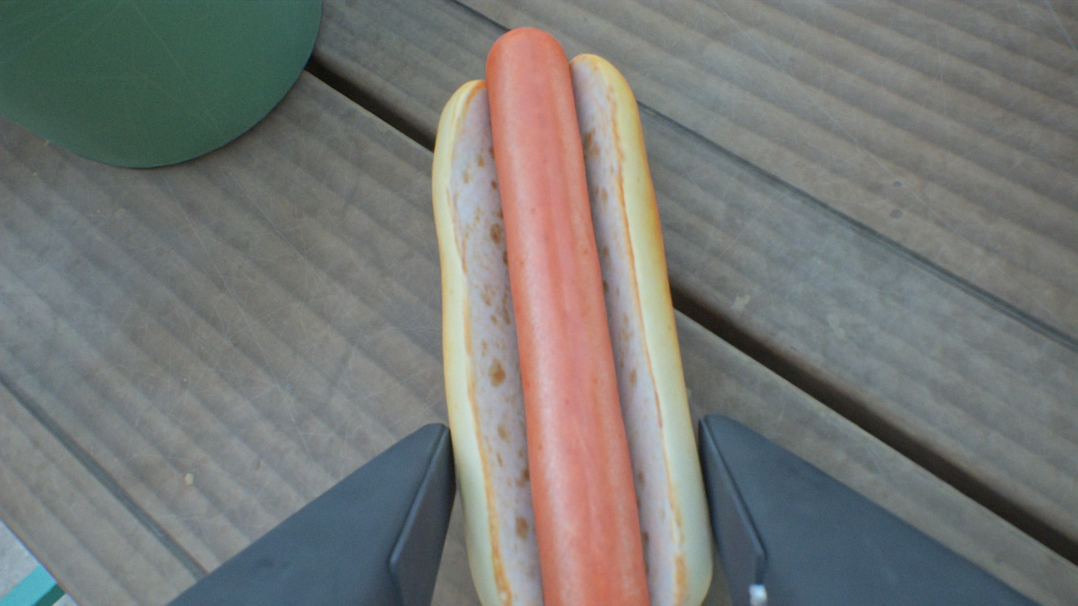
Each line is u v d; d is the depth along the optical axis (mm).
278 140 210
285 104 214
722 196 184
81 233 211
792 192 181
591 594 125
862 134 183
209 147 207
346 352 187
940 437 159
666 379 143
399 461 137
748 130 188
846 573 96
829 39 193
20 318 205
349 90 225
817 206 179
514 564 135
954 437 158
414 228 195
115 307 202
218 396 189
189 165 212
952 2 190
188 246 204
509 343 161
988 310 165
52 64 160
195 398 189
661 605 132
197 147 205
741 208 182
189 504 181
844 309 170
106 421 191
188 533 179
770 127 188
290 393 186
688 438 141
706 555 132
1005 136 177
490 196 166
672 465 135
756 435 139
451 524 169
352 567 104
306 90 214
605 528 129
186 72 179
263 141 211
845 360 167
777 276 175
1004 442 157
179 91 183
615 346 156
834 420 164
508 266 167
